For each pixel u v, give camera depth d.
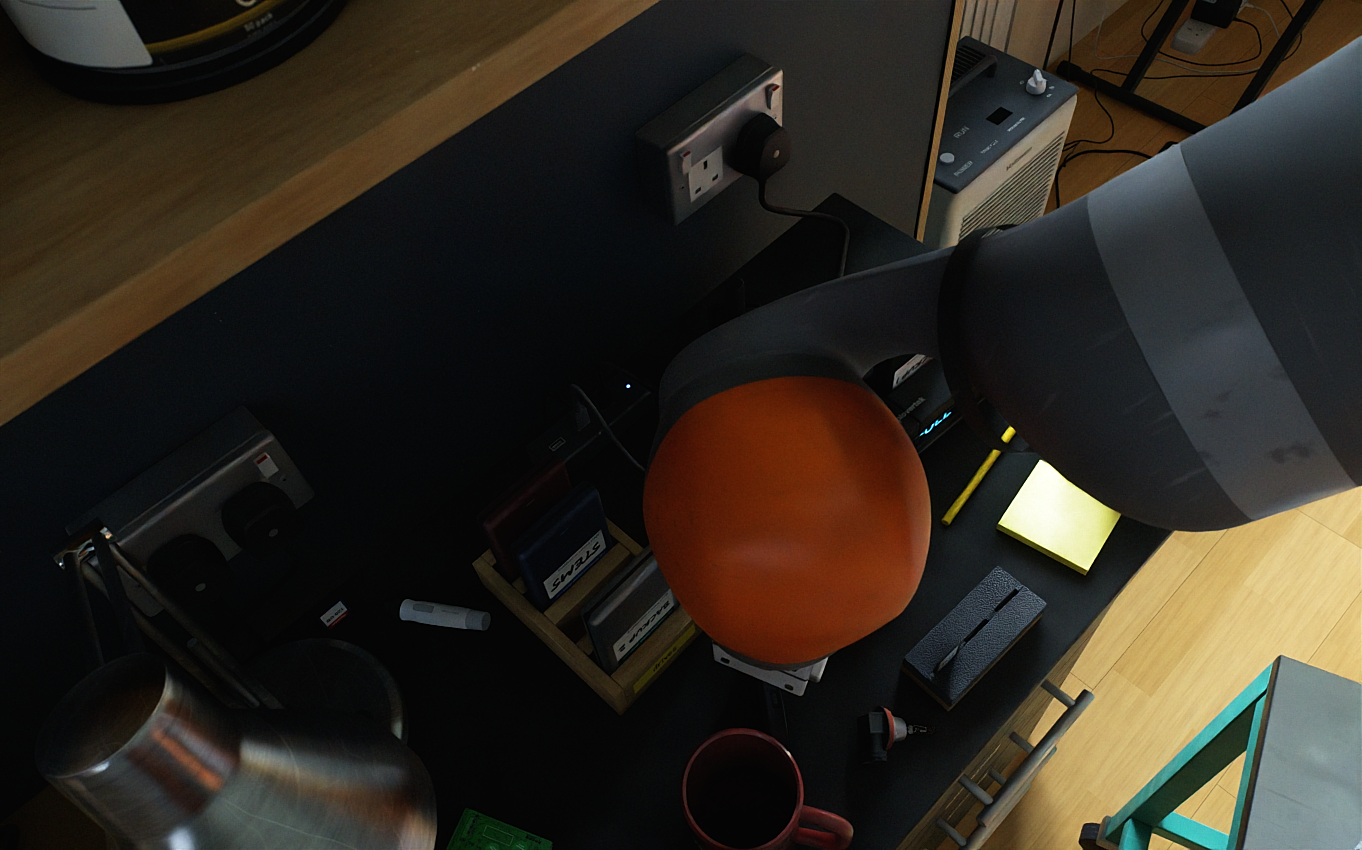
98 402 0.677
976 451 0.907
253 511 0.741
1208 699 1.510
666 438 0.463
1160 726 1.494
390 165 0.390
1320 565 1.611
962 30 1.762
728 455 0.420
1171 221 0.335
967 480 0.891
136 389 0.692
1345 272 0.305
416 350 0.861
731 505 0.406
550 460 0.791
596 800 0.765
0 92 0.409
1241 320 0.317
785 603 0.408
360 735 0.432
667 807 0.758
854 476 0.406
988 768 1.192
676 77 0.897
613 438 0.896
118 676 0.367
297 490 0.792
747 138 0.926
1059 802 1.448
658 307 1.086
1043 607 0.795
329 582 0.960
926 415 0.854
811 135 1.107
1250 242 0.317
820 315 0.465
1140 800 1.212
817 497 0.400
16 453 0.656
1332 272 0.306
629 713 0.800
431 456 0.958
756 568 0.401
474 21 0.409
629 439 0.947
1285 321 0.311
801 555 0.397
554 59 0.418
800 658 0.482
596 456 0.939
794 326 0.471
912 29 1.129
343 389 0.828
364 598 0.877
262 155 0.373
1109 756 1.477
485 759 0.790
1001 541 0.856
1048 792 1.457
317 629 0.865
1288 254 0.311
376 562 0.896
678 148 0.882
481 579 0.859
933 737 0.770
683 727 0.790
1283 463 0.332
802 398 0.439
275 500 0.750
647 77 0.871
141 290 0.347
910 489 0.417
